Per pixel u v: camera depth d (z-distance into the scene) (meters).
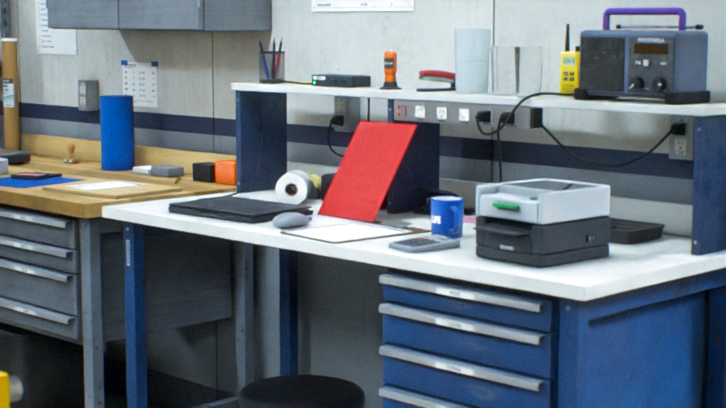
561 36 3.699
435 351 3.154
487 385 3.053
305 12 4.394
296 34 4.433
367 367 4.346
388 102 3.813
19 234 4.379
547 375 2.931
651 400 3.211
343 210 3.759
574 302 2.880
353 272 4.350
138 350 4.022
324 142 4.388
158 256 4.384
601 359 3.051
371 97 3.846
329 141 4.229
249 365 4.628
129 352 4.036
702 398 3.496
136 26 4.530
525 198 3.049
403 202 3.870
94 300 4.161
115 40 5.132
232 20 4.391
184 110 4.879
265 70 4.276
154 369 5.153
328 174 4.065
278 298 4.616
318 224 3.648
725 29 3.353
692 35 3.216
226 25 4.375
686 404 3.324
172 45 4.893
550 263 3.012
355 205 3.736
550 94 3.470
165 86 4.944
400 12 4.104
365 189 3.741
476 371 3.040
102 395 4.215
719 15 3.361
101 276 4.238
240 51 4.635
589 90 3.377
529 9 3.766
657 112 3.196
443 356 3.141
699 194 3.150
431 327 3.156
